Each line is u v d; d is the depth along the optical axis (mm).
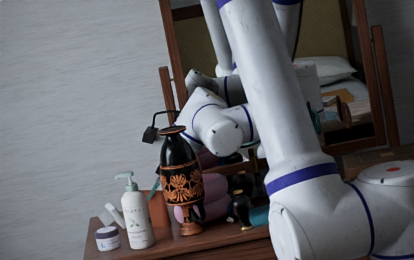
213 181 3155
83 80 3411
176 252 3010
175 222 3235
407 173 2487
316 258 2432
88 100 3422
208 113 3062
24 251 3493
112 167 3462
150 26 3394
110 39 3394
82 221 3486
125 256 3009
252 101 2540
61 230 3487
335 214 2438
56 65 3399
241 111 3056
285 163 2475
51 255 3499
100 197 3476
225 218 3180
